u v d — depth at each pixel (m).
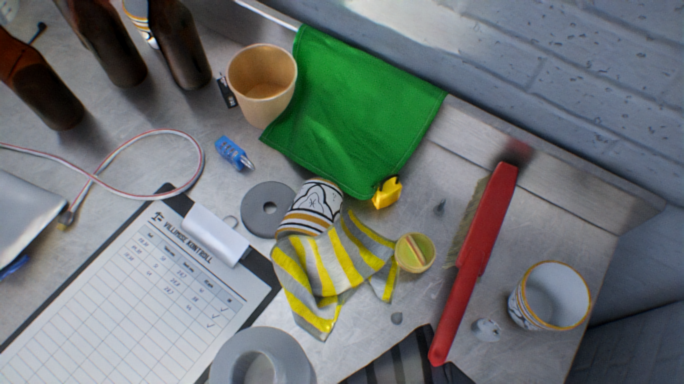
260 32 0.719
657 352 0.799
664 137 0.574
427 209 0.666
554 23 0.530
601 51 0.527
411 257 0.595
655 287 0.845
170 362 0.572
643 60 0.508
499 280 0.625
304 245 0.603
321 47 0.663
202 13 0.765
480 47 0.617
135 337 0.584
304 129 0.656
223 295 0.607
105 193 0.666
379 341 0.591
